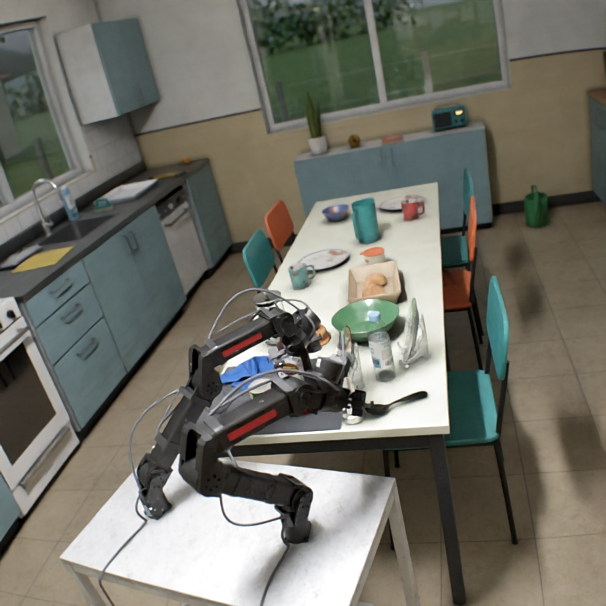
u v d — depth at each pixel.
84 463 3.011
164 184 4.494
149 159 5.268
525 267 3.969
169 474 1.464
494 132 4.675
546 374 2.869
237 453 1.723
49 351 2.926
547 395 2.725
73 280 3.175
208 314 4.386
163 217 4.324
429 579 1.984
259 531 1.366
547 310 3.407
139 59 4.697
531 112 4.559
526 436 2.512
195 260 4.776
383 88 4.753
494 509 2.196
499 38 4.439
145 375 3.732
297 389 1.206
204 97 4.937
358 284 2.428
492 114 4.616
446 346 2.702
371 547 1.264
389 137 4.712
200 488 1.081
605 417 2.503
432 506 2.276
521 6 4.224
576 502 2.133
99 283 3.404
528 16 4.248
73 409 3.061
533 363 2.973
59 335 3.014
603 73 4.326
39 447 2.791
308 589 1.194
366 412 1.643
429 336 1.941
